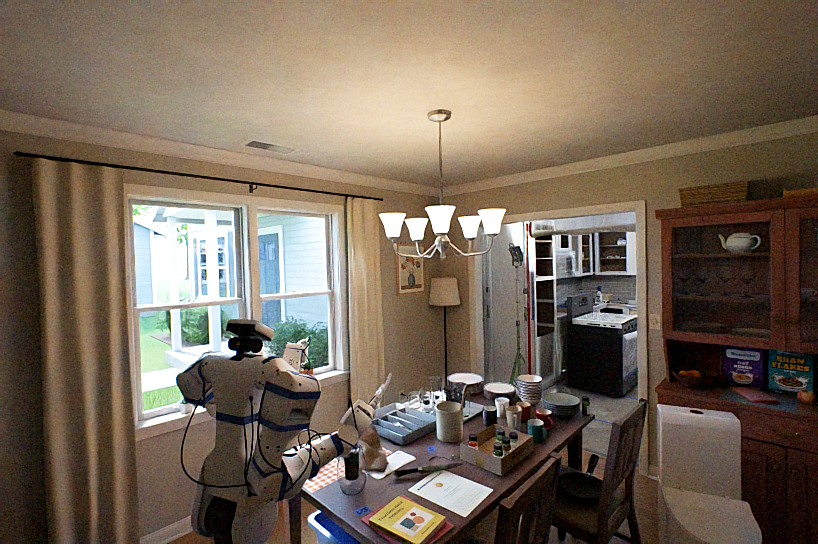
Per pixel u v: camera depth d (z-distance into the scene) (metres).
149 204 2.454
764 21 1.321
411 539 1.289
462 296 4.161
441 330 4.347
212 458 1.227
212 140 2.414
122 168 2.184
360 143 2.556
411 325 4.000
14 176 1.947
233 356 1.276
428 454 1.911
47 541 2.029
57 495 1.962
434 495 1.574
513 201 3.701
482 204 3.944
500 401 2.393
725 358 2.541
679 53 1.517
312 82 1.677
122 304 2.204
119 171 2.191
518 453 1.811
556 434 2.089
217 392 1.243
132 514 2.237
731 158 2.577
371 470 1.771
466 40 1.387
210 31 1.293
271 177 2.918
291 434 1.130
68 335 2.028
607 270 6.987
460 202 4.135
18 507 1.953
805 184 2.343
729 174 2.588
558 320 5.133
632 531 2.036
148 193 2.341
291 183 3.036
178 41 1.345
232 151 2.643
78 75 1.562
